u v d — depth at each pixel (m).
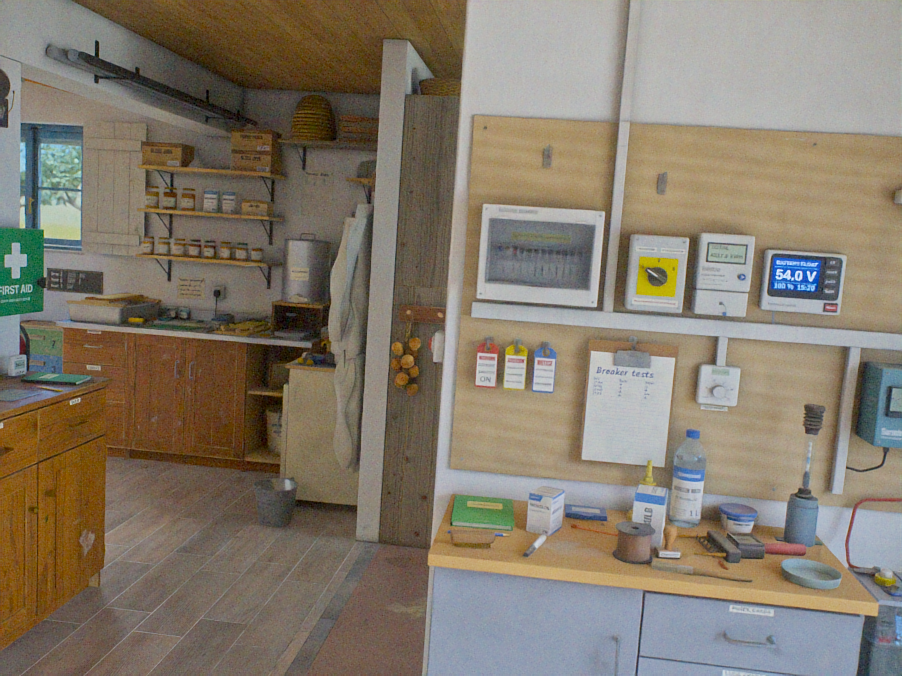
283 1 3.414
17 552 2.917
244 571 3.773
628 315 2.135
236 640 3.145
